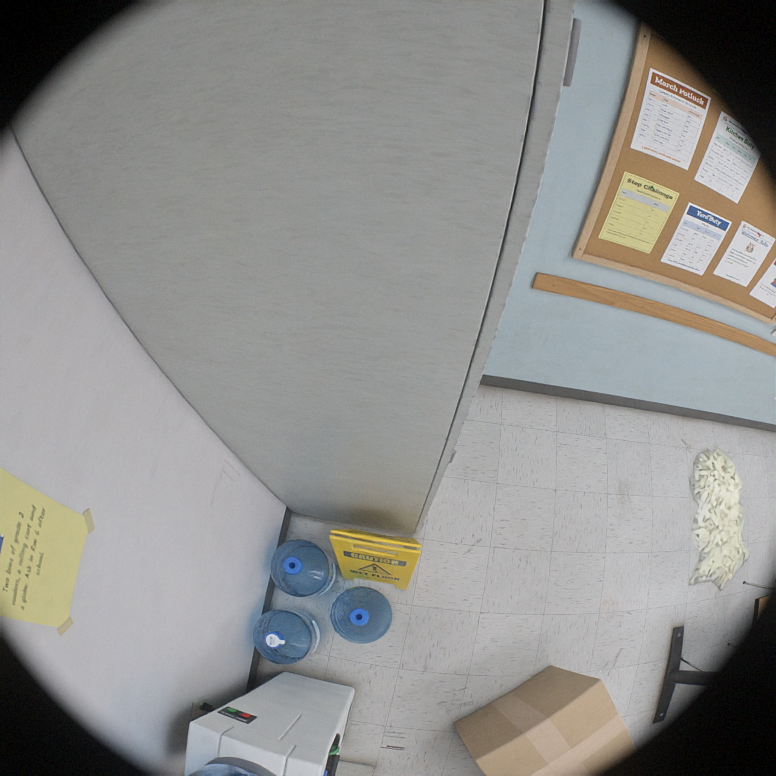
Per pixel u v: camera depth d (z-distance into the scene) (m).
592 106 0.765
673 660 1.220
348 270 0.418
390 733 1.261
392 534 1.738
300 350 0.573
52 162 0.298
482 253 0.362
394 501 1.230
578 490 1.781
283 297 0.475
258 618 1.441
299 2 0.175
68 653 0.413
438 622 1.529
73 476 0.498
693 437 1.855
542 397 2.038
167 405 0.772
